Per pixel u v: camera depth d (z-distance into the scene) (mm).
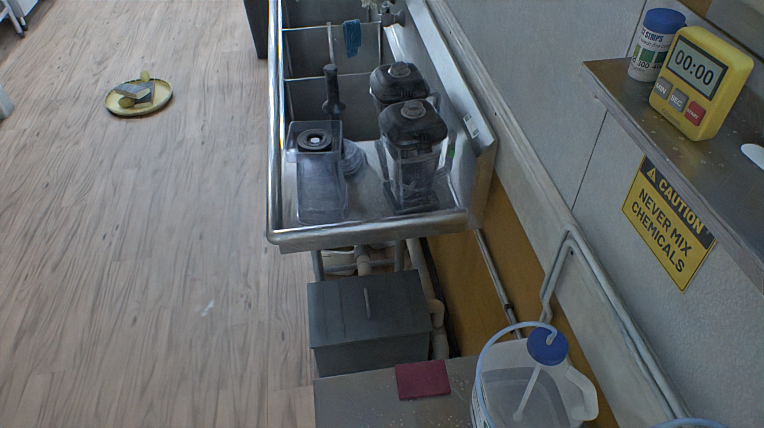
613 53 680
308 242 1251
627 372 710
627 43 647
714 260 542
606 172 732
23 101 3289
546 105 900
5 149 2927
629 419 719
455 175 1347
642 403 682
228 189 2657
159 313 2113
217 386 1881
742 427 530
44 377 1915
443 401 945
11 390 1880
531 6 913
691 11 533
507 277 1230
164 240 2405
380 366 1811
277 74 1785
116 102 3265
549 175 921
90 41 3882
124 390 1874
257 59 3647
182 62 3630
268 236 1231
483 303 1468
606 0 682
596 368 798
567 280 863
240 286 2207
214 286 2209
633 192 670
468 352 1725
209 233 2434
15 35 3971
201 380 1898
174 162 2822
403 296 1779
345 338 1663
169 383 1892
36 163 2832
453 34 1389
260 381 1893
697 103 440
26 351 1995
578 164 810
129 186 2684
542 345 704
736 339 524
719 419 563
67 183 2707
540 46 896
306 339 2017
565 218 861
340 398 952
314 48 2169
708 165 432
